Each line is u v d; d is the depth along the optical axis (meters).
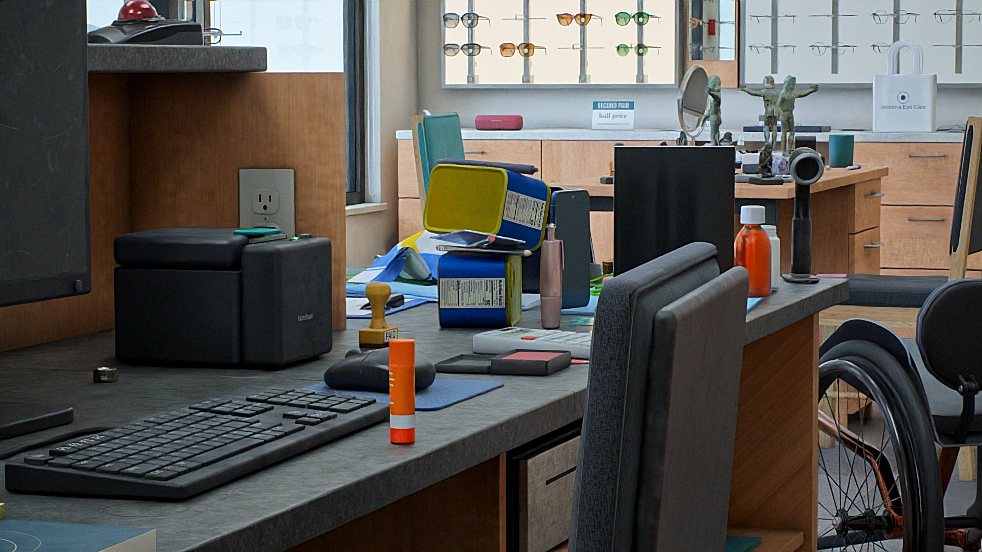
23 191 2.210
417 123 6.768
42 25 2.231
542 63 9.235
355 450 1.988
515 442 2.190
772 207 6.174
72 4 2.276
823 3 8.870
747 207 3.241
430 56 9.446
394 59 9.238
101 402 2.281
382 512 2.317
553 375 2.470
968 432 4.071
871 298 6.358
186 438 1.910
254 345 2.513
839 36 8.860
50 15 2.243
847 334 4.140
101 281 2.910
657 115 9.169
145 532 1.542
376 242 9.112
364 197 9.151
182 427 1.964
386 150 9.184
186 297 2.534
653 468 1.736
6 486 1.788
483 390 2.335
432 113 9.461
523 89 9.333
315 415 2.054
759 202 6.194
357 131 9.099
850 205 7.030
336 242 2.888
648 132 8.750
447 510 2.296
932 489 3.802
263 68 2.940
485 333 2.678
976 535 4.450
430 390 2.335
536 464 2.323
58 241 2.266
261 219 2.910
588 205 3.127
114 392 2.352
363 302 3.202
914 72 8.468
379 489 1.889
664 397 1.731
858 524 4.065
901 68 8.795
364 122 9.136
